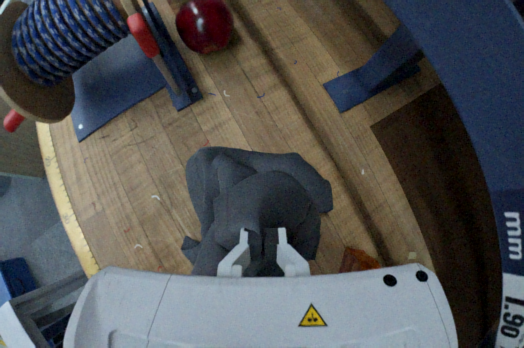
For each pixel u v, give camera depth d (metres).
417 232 0.303
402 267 0.109
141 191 0.283
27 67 0.141
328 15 0.332
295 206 0.207
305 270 0.121
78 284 0.484
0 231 1.005
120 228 0.275
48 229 1.069
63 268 1.052
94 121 0.282
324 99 0.313
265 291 0.102
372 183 0.305
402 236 0.301
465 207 0.313
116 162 0.284
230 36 0.278
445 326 0.072
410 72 0.327
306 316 0.090
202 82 0.304
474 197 0.317
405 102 0.324
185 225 0.283
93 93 0.286
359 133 0.312
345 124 0.312
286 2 0.329
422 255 0.300
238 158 0.282
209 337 0.082
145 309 0.090
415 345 0.071
